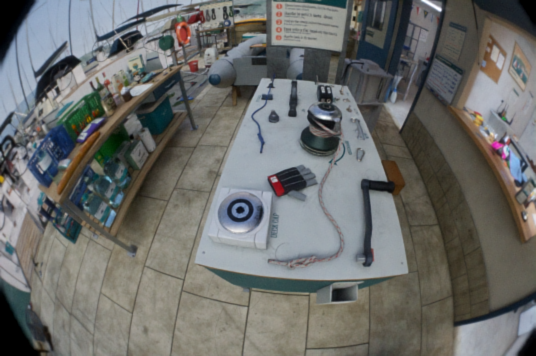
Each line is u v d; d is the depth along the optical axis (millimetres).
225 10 3874
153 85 1257
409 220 1406
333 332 886
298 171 610
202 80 3331
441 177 1389
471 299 634
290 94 959
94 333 568
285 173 600
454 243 1068
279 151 695
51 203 1086
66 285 730
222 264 429
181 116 1968
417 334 751
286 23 996
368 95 1717
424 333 737
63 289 681
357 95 1690
